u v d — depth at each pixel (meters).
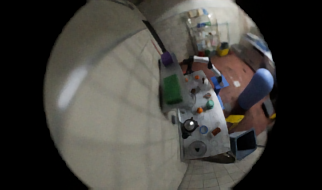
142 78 0.381
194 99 0.790
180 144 0.626
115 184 0.058
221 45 1.552
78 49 0.083
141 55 0.443
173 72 0.610
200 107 0.759
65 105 0.055
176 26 1.407
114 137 0.148
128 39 0.335
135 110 0.266
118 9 0.245
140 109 0.293
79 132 0.069
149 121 0.323
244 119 0.761
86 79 0.118
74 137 0.053
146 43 0.613
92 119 0.112
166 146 0.381
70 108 0.066
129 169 0.128
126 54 0.297
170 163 0.342
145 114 0.315
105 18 0.156
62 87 0.051
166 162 0.310
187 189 0.210
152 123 0.339
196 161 0.797
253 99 0.517
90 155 0.065
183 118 0.849
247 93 0.661
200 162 0.714
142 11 0.983
